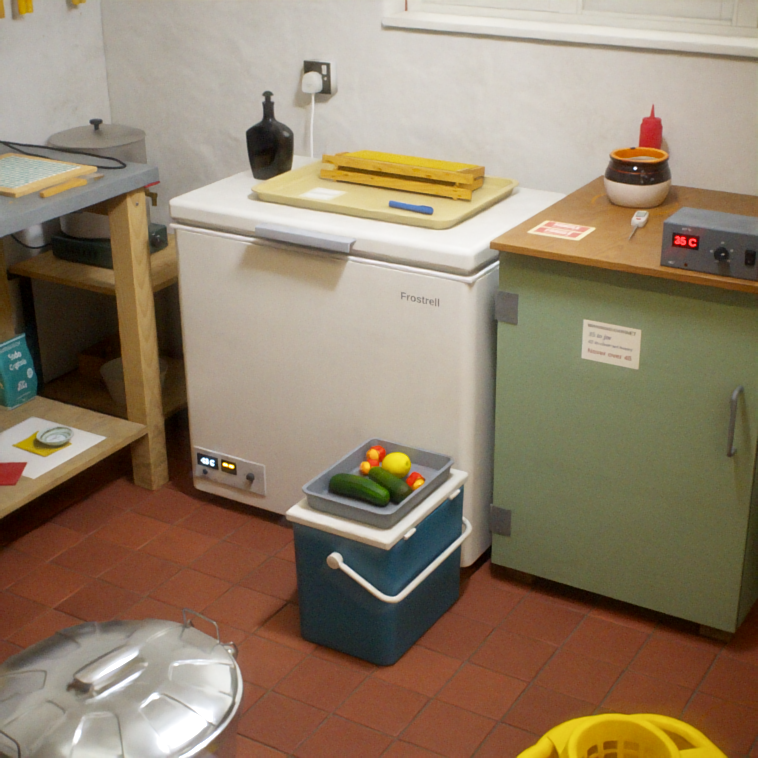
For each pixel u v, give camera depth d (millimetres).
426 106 3564
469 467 3130
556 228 2944
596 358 2881
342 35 3620
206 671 2098
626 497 2967
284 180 3373
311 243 3070
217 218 3234
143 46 3988
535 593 3206
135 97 4074
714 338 2724
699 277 2652
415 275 2999
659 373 2816
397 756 2667
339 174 3391
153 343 3567
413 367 3093
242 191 3352
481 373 3070
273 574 3296
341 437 3283
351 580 2888
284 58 3744
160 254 3950
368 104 3655
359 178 3364
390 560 2826
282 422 3366
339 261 3095
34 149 3566
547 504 3084
